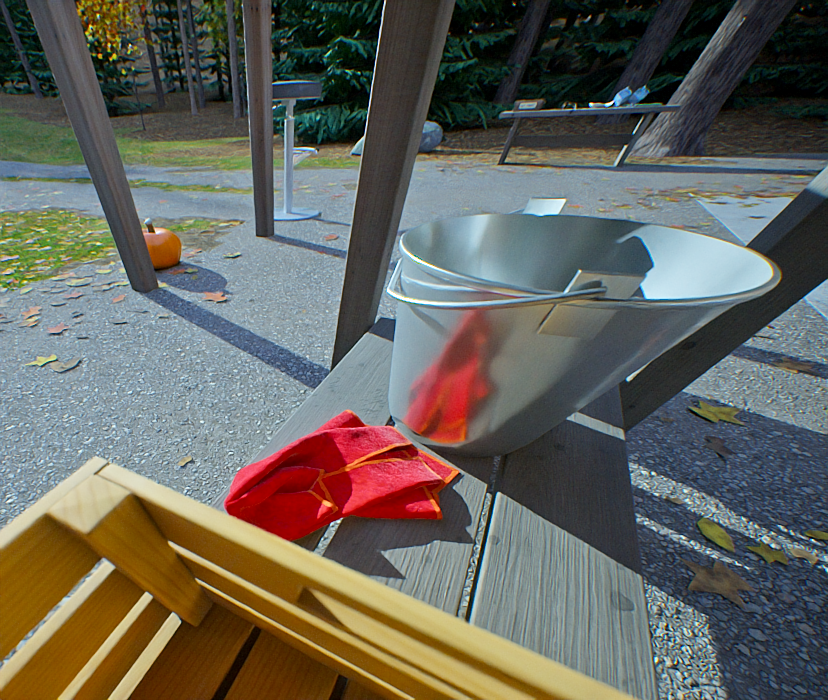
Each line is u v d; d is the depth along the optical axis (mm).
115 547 131
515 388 286
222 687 248
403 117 416
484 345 267
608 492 356
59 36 874
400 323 345
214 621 270
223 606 265
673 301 199
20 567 124
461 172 3477
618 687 239
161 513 132
